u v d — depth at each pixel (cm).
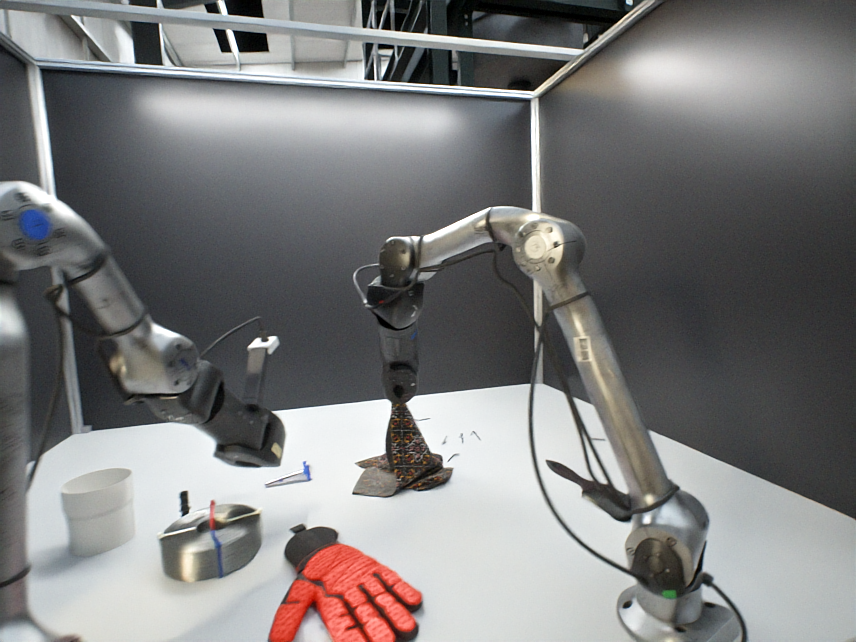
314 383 145.2
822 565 60.5
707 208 93.0
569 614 53.7
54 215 37.4
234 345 138.1
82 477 74.8
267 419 74.9
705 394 96.5
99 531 69.6
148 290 130.8
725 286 90.2
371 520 76.2
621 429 50.7
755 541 66.3
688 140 96.5
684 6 95.3
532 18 519.4
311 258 141.6
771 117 79.4
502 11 492.6
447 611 55.0
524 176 157.3
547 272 52.6
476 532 71.5
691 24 93.9
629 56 111.6
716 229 91.3
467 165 151.7
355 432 120.1
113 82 124.1
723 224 89.8
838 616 51.8
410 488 86.4
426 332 153.2
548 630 51.4
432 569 62.9
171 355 52.2
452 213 151.9
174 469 100.6
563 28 529.7
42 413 114.1
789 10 75.4
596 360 51.7
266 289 139.0
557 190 146.7
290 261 140.0
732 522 71.4
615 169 119.2
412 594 55.6
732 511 74.6
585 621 52.5
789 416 79.7
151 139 127.6
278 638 49.6
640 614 50.6
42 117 119.4
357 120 141.4
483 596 57.3
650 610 50.0
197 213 132.3
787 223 77.9
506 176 155.6
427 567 63.4
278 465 77.5
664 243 104.7
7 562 34.6
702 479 86.1
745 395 87.6
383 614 53.0
